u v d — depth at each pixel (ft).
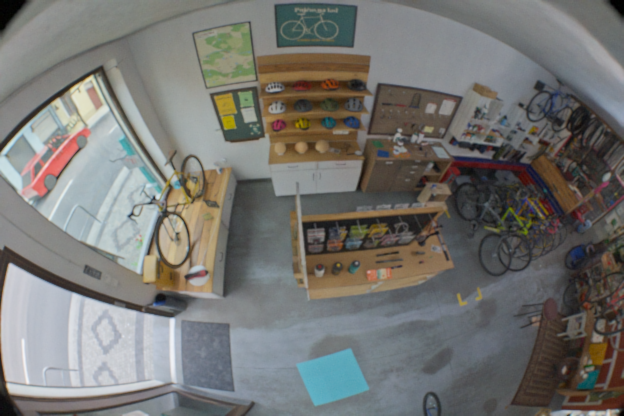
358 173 9.738
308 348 6.690
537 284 7.600
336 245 4.882
